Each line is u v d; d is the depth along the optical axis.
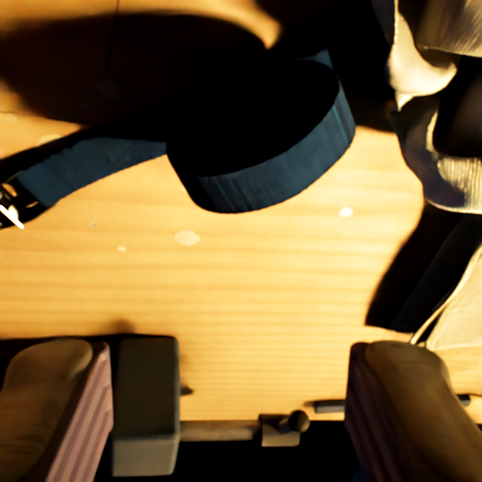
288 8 0.264
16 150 0.308
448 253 0.388
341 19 0.270
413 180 0.344
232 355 0.465
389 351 0.088
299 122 0.245
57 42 0.268
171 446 0.390
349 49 0.281
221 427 0.417
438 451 0.070
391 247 0.386
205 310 0.420
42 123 0.297
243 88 0.276
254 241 0.371
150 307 0.412
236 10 0.263
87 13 0.260
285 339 0.454
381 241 0.381
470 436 0.074
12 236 0.352
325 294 0.417
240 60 0.280
